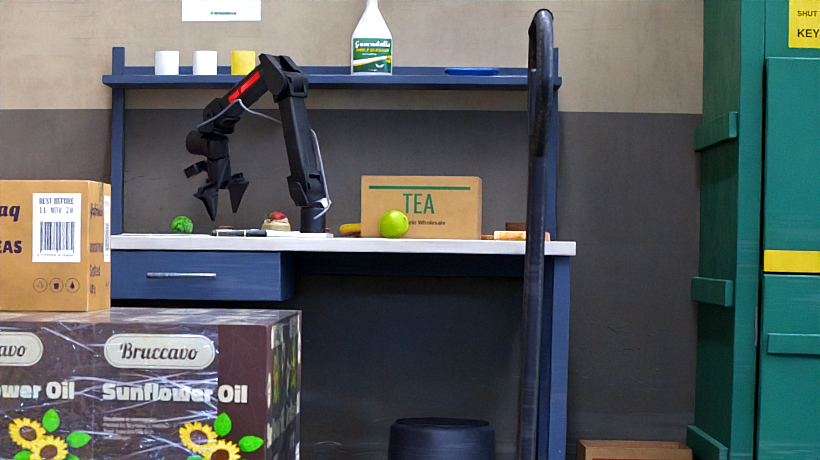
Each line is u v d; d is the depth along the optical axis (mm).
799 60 4372
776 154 4402
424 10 5210
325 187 4814
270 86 4841
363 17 5119
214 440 3121
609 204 5177
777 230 4419
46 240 3617
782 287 4424
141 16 5340
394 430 4956
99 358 3139
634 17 5117
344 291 5320
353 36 5124
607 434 5237
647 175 5152
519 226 5014
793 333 4429
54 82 5398
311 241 4720
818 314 4415
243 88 4938
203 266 4778
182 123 5350
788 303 4425
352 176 5286
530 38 3465
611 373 5220
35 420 3167
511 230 5030
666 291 5174
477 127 5217
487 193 5229
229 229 5129
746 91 4429
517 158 5207
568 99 5168
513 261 5167
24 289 3633
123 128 5345
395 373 5318
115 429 3146
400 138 5254
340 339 5335
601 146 5166
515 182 5214
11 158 5439
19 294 3636
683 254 5156
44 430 3166
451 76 5013
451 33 5204
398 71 5208
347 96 5267
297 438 3836
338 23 5252
